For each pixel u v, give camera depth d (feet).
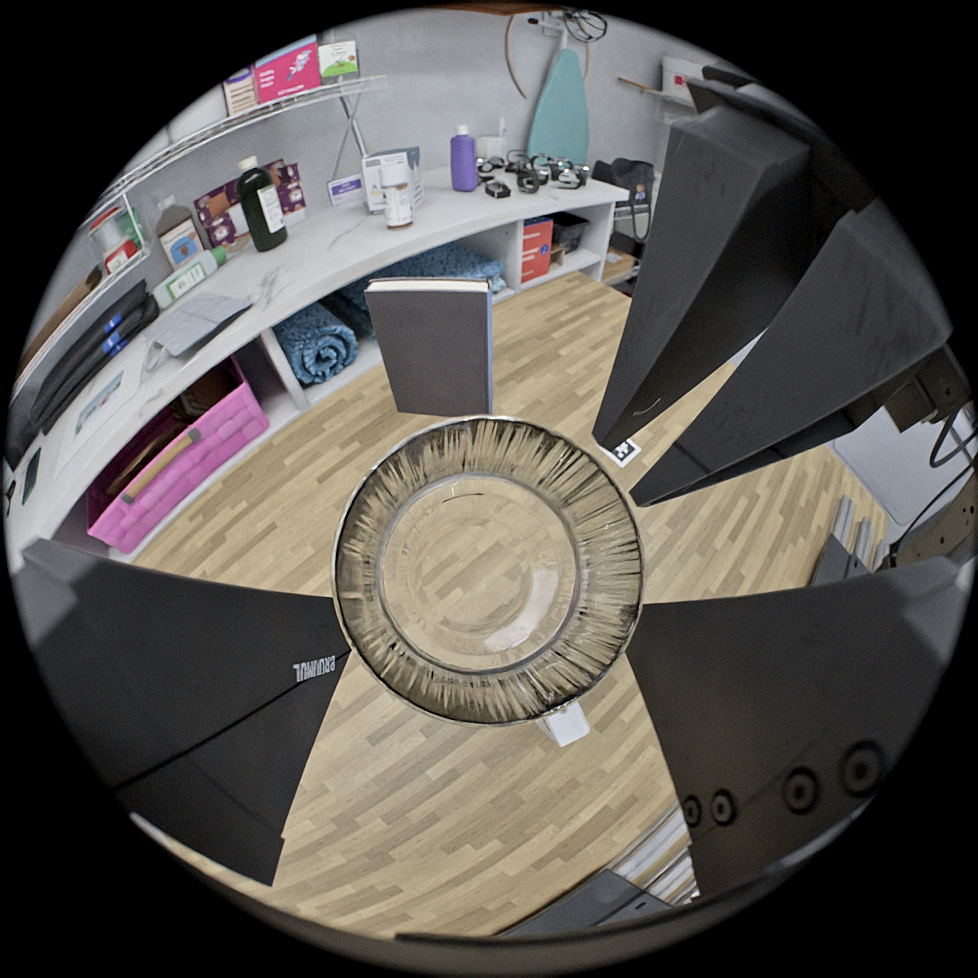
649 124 3.925
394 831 0.891
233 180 1.680
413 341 1.388
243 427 1.935
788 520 1.486
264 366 2.426
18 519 0.850
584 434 1.731
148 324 1.605
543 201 2.153
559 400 1.840
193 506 1.544
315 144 1.980
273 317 1.518
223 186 1.654
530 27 1.634
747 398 0.193
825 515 1.491
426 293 1.180
